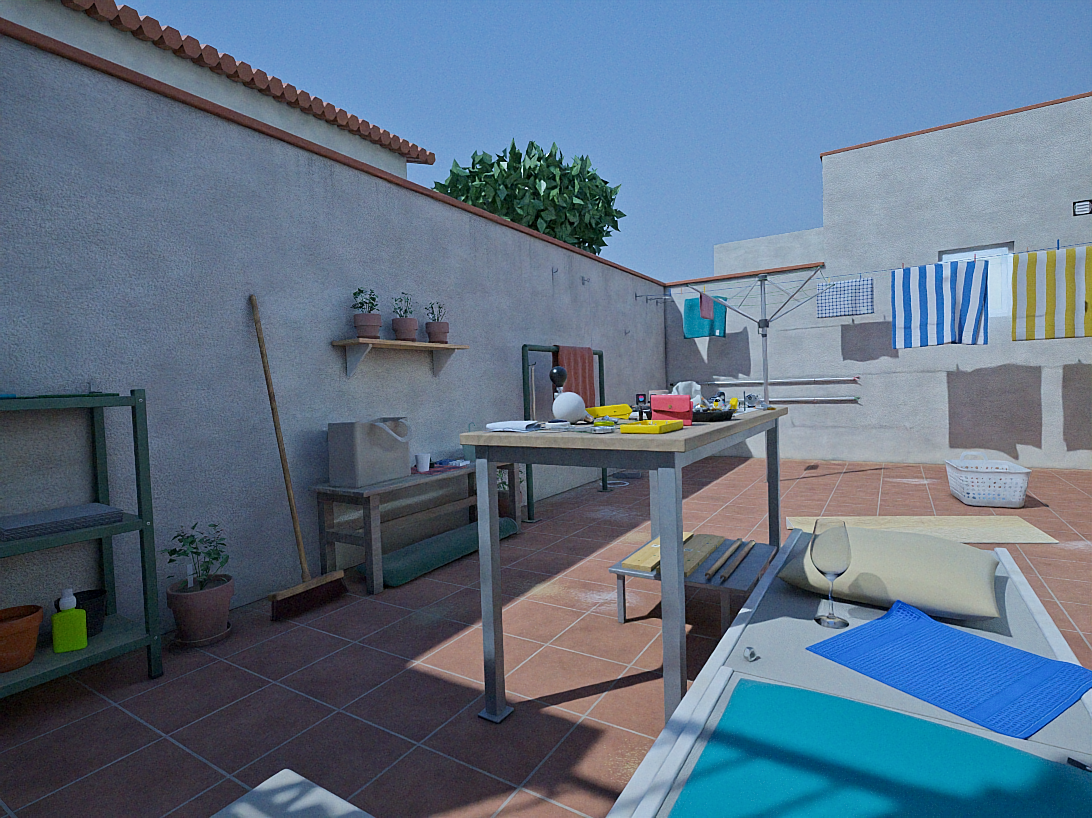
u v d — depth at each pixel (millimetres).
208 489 2212
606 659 1761
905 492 4085
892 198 5377
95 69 1908
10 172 1723
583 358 4173
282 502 2478
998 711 895
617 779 1225
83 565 1869
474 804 1166
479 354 3667
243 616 2209
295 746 1379
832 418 5750
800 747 806
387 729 1436
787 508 3714
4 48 1714
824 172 5674
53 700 1633
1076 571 2378
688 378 6530
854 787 729
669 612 1191
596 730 1401
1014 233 4912
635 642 1869
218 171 2256
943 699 933
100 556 1896
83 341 1875
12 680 1472
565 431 1389
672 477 1172
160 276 2073
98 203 1913
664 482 1182
